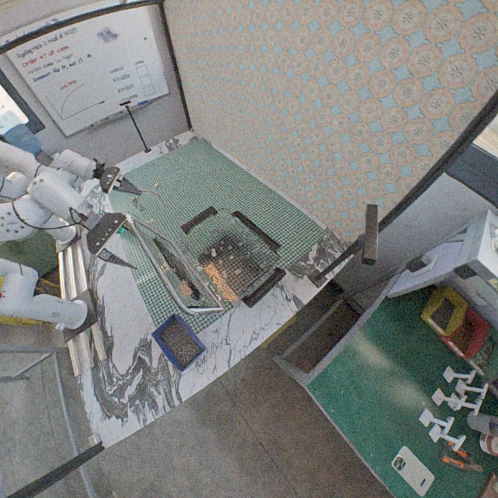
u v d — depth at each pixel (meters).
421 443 0.304
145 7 0.971
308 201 0.799
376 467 0.300
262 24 0.445
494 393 0.303
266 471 0.741
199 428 0.910
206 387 1.049
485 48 0.141
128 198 1.028
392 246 0.715
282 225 0.804
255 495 0.669
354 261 0.988
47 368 1.131
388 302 0.553
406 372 0.422
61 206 0.316
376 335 0.502
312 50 0.395
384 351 0.471
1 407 0.922
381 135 0.393
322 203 0.730
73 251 0.843
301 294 0.626
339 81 0.397
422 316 0.495
